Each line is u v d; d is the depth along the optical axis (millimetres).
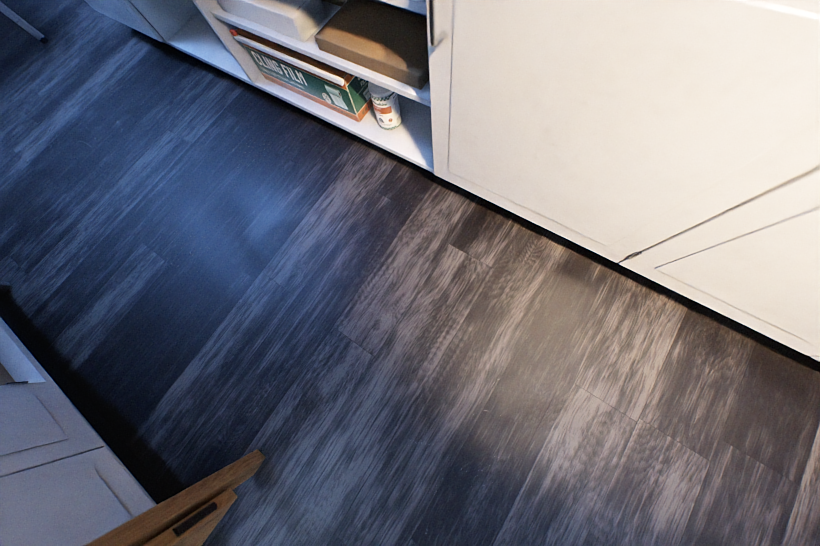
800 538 611
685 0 276
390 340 840
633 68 346
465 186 801
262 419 818
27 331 996
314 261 946
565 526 665
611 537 649
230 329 911
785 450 657
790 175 350
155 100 1278
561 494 683
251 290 943
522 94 458
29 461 604
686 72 321
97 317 984
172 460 815
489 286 851
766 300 535
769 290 511
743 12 262
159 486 792
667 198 470
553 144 507
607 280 815
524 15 363
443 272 881
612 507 665
